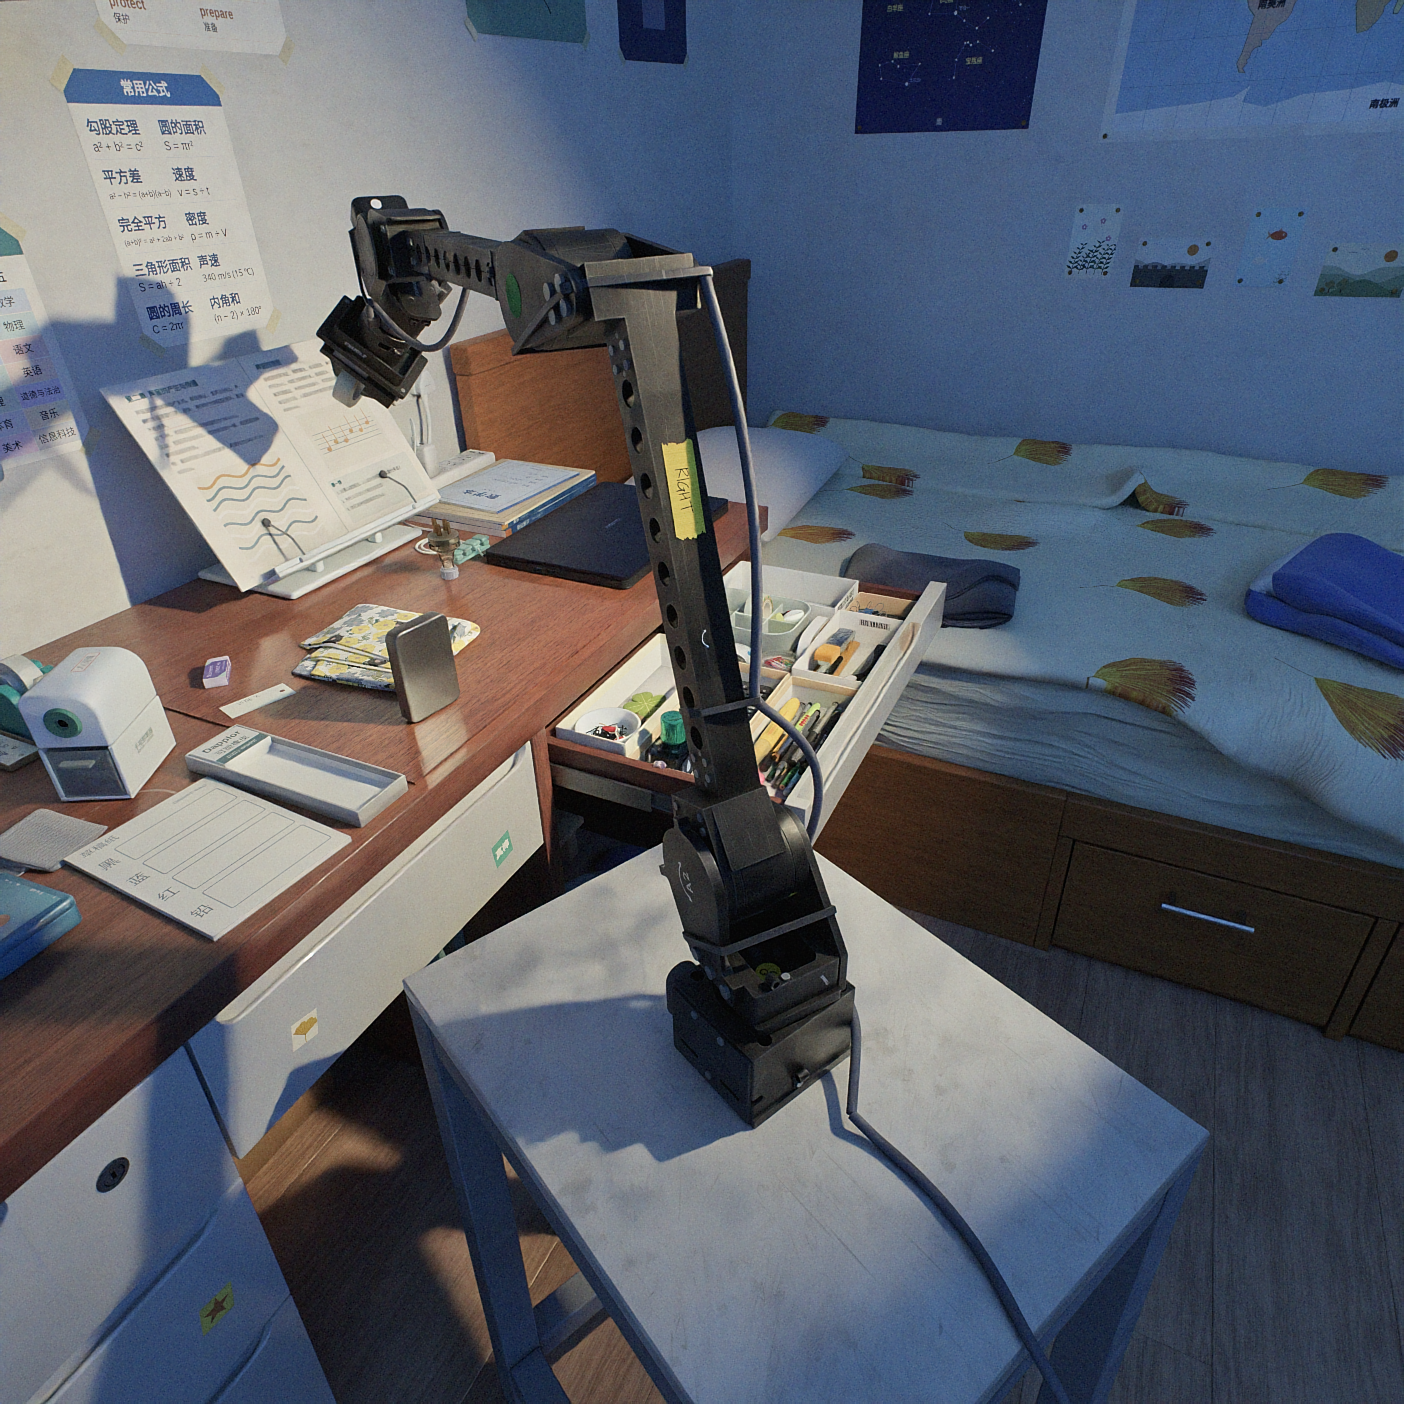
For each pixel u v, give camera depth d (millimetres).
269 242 1299
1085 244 2196
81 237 1090
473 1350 1161
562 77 1777
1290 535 1863
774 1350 526
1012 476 2154
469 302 1673
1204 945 1535
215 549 1140
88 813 847
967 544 1866
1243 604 1609
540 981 750
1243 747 1359
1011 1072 672
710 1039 639
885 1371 517
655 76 2052
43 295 1067
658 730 1098
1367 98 1892
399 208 977
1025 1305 544
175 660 1088
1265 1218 1281
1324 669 1417
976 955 1676
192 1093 702
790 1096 651
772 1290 552
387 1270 1242
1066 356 2322
